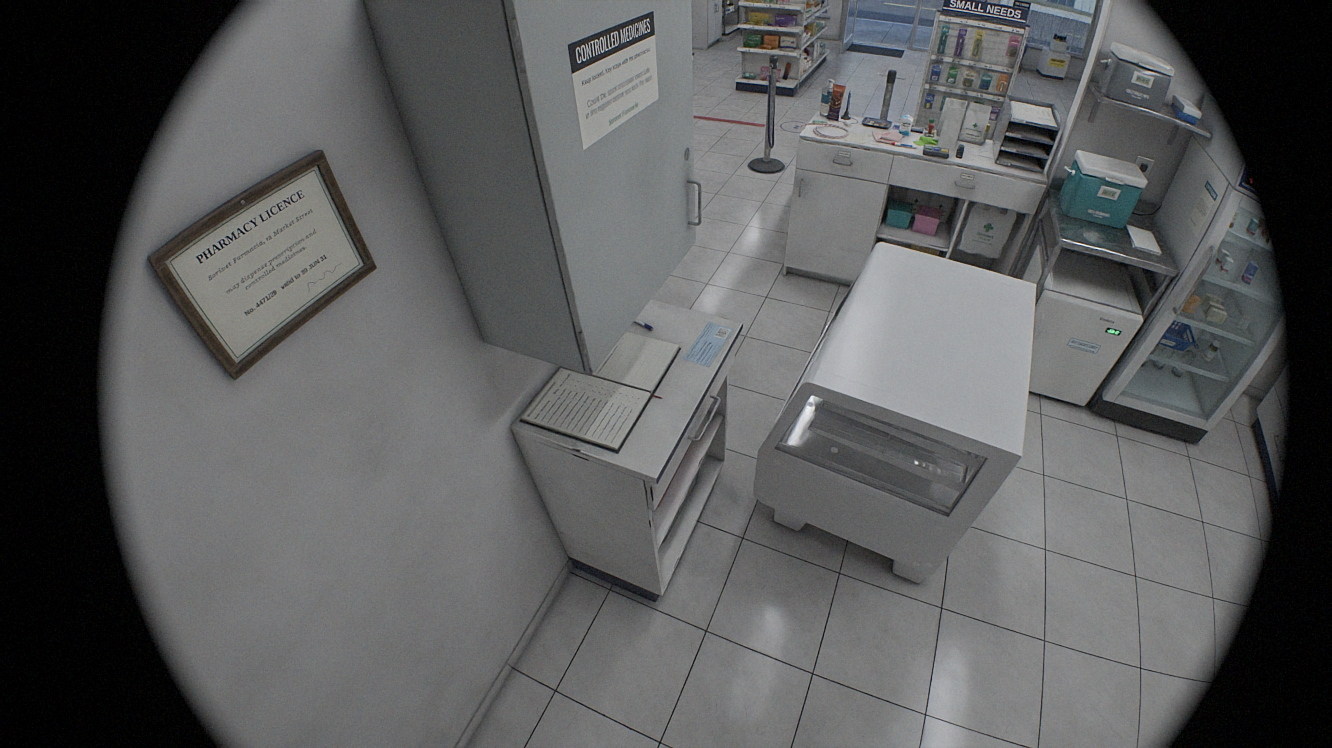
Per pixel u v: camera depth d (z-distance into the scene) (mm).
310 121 696
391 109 818
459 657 1462
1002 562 2017
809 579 2005
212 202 601
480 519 1398
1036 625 1831
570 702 1711
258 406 746
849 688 1723
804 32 6151
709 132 5236
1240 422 2458
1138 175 2014
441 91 769
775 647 1831
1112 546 2031
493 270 1023
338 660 1017
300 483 851
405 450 1076
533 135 765
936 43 3920
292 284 742
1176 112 1815
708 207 4103
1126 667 1685
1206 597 1821
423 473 1145
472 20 665
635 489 1367
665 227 1283
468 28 675
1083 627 1809
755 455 2422
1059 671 1707
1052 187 2417
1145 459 2330
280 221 696
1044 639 1792
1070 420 2518
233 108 583
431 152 867
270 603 835
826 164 2797
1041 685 1680
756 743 1615
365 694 1116
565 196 868
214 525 711
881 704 1681
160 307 571
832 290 3304
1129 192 2041
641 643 1851
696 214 4028
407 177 894
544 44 708
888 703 1682
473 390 1233
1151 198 2242
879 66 7100
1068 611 1857
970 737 1586
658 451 1338
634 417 1400
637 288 1230
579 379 1505
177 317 597
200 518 686
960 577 1984
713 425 2014
